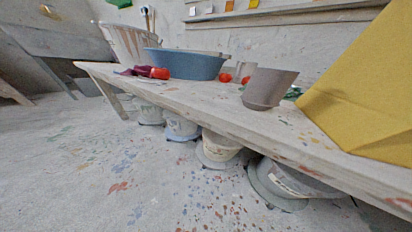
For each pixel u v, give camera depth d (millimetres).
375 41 160
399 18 140
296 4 397
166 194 485
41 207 401
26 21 1027
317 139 151
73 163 566
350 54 196
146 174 556
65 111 1002
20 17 997
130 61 574
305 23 434
